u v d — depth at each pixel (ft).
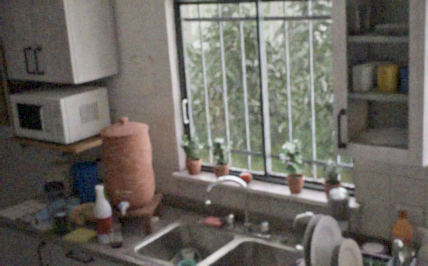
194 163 10.397
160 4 10.075
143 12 10.343
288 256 9.039
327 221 7.853
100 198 9.550
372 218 8.686
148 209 9.897
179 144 10.654
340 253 7.493
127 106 11.146
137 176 9.755
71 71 10.183
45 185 10.375
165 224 10.246
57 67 10.376
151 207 9.972
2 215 11.134
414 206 8.258
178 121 10.571
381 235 8.667
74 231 10.177
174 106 10.451
